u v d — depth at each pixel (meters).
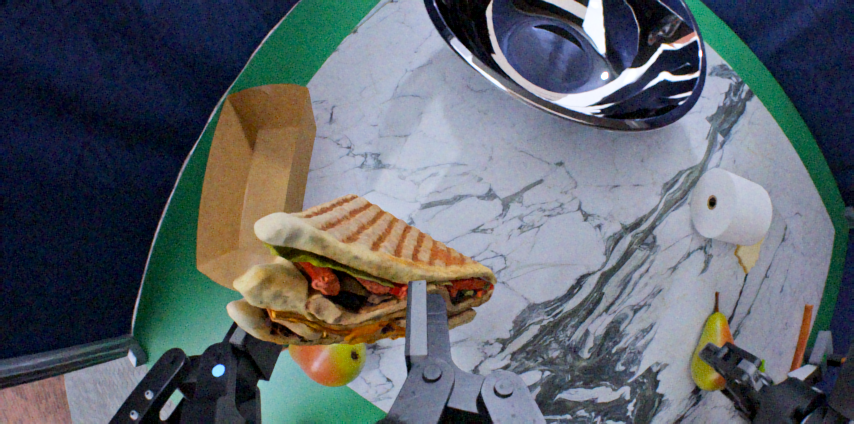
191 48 0.238
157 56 0.203
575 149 0.285
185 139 0.311
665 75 0.218
